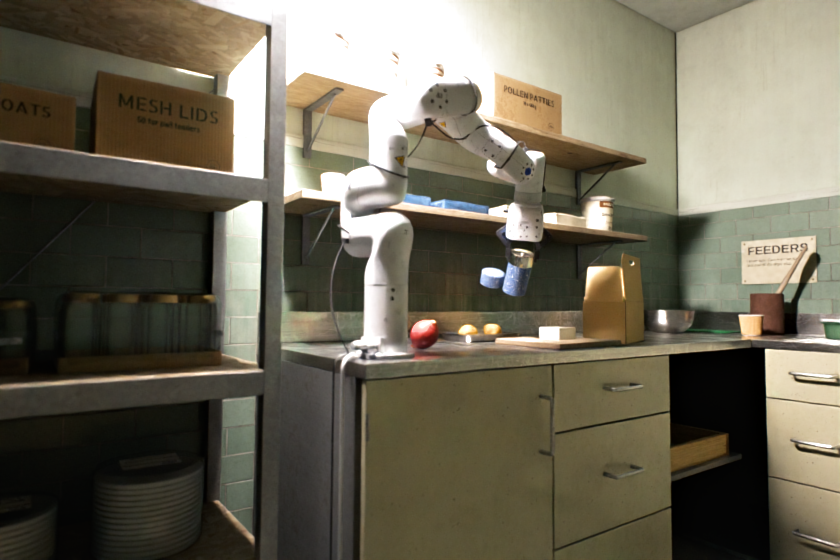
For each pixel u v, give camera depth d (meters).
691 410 2.749
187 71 1.473
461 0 2.047
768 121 2.526
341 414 1.069
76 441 1.295
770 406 1.912
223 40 1.288
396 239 1.159
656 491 1.595
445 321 1.924
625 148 2.616
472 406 1.202
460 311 1.966
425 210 1.596
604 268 1.713
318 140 1.680
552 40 2.337
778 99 2.495
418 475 1.113
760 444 2.488
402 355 1.147
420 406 1.122
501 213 1.864
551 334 1.569
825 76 2.350
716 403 2.651
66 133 1.028
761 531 2.208
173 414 1.419
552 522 1.337
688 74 2.842
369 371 1.055
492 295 2.080
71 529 1.248
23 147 0.893
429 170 1.924
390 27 1.858
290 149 1.630
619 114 2.597
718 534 2.175
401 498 1.088
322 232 1.681
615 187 2.560
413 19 1.915
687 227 2.813
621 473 1.502
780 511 1.876
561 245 2.319
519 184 1.506
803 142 2.408
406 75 1.734
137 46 1.322
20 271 1.238
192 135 1.150
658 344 1.651
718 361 2.650
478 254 2.046
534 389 1.316
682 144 2.855
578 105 2.423
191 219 1.461
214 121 1.176
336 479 1.132
